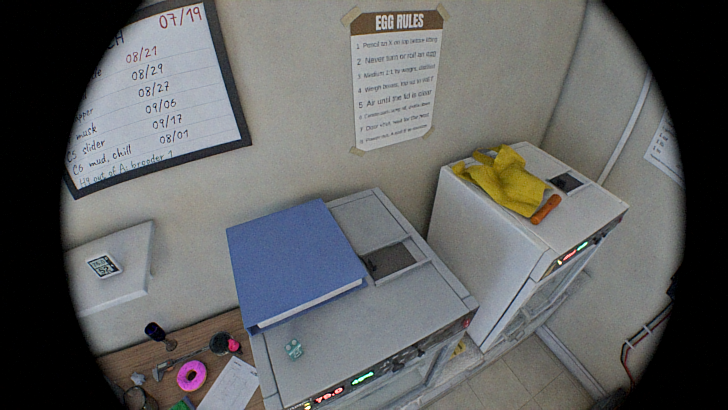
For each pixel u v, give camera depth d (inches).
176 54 20.16
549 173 36.60
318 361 19.13
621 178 43.04
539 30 36.70
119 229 26.75
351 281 22.29
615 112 40.50
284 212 28.48
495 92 40.59
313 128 30.93
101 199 24.00
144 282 21.92
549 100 48.19
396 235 28.16
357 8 24.95
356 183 39.03
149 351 36.21
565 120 49.37
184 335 38.52
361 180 39.12
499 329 36.74
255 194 32.62
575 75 44.55
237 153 28.57
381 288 23.59
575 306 59.31
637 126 37.85
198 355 36.45
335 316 21.71
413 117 36.40
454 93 37.15
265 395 17.34
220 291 39.52
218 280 38.05
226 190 30.52
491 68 37.29
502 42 35.25
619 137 41.26
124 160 22.81
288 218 27.81
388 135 36.33
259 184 32.06
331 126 31.82
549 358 67.38
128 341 36.50
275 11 22.16
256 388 33.66
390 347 19.89
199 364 34.36
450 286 23.82
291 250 24.71
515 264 30.55
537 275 28.01
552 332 67.71
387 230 28.69
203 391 32.91
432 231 45.23
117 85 19.03
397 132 36.72
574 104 46.68
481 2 30.13
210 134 25.54
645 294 43.30
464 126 42.08
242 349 37.46
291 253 24.45
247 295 21.28
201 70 21.86
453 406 60.37
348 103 31.02
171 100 22.07
